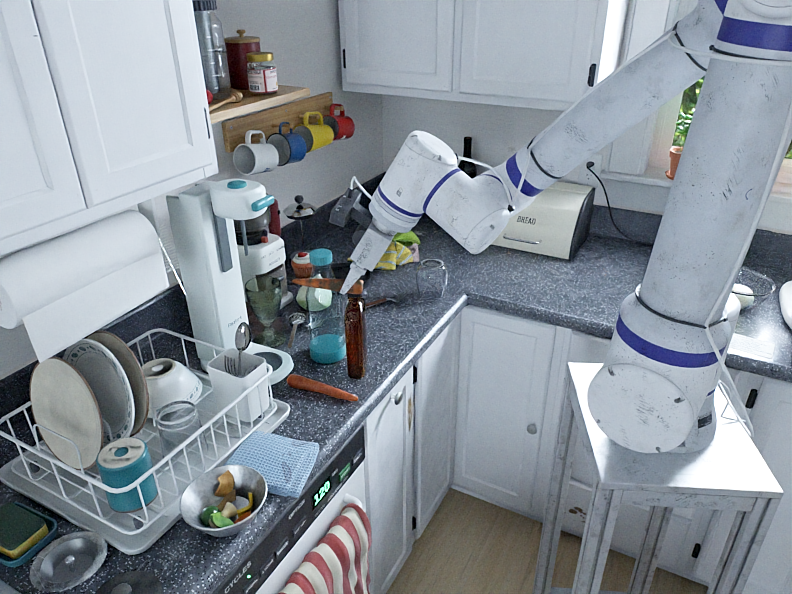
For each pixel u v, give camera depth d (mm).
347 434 1231
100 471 967
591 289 1742
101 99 934
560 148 1019
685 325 854
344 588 1231
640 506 1790
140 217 1094
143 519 1018
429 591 1907
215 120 1290
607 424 965
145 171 1029
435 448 1868
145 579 912
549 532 1603
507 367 1804
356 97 2133
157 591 895
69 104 885
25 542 951
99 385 1121
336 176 2132
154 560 953
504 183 1083
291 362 1394
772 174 712
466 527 2124
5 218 840
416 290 1743
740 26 683
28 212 866
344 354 1442
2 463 1143
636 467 1095
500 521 2146
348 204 1149
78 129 906
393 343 1498
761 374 1425
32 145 856
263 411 1220
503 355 1792
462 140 2209
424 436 1734
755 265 1873
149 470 956
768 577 1689
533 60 1670
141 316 1472
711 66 733
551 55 1642
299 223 1965
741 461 1107
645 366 890
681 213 801
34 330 942
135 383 1116
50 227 922
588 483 1866
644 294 891
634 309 903
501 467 1991
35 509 1045
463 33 1723
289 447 1156
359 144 2220
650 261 878
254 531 1008
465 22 1708
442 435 1902
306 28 1810
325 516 1255
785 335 1519
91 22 892
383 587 1713
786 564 1644
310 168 1985
